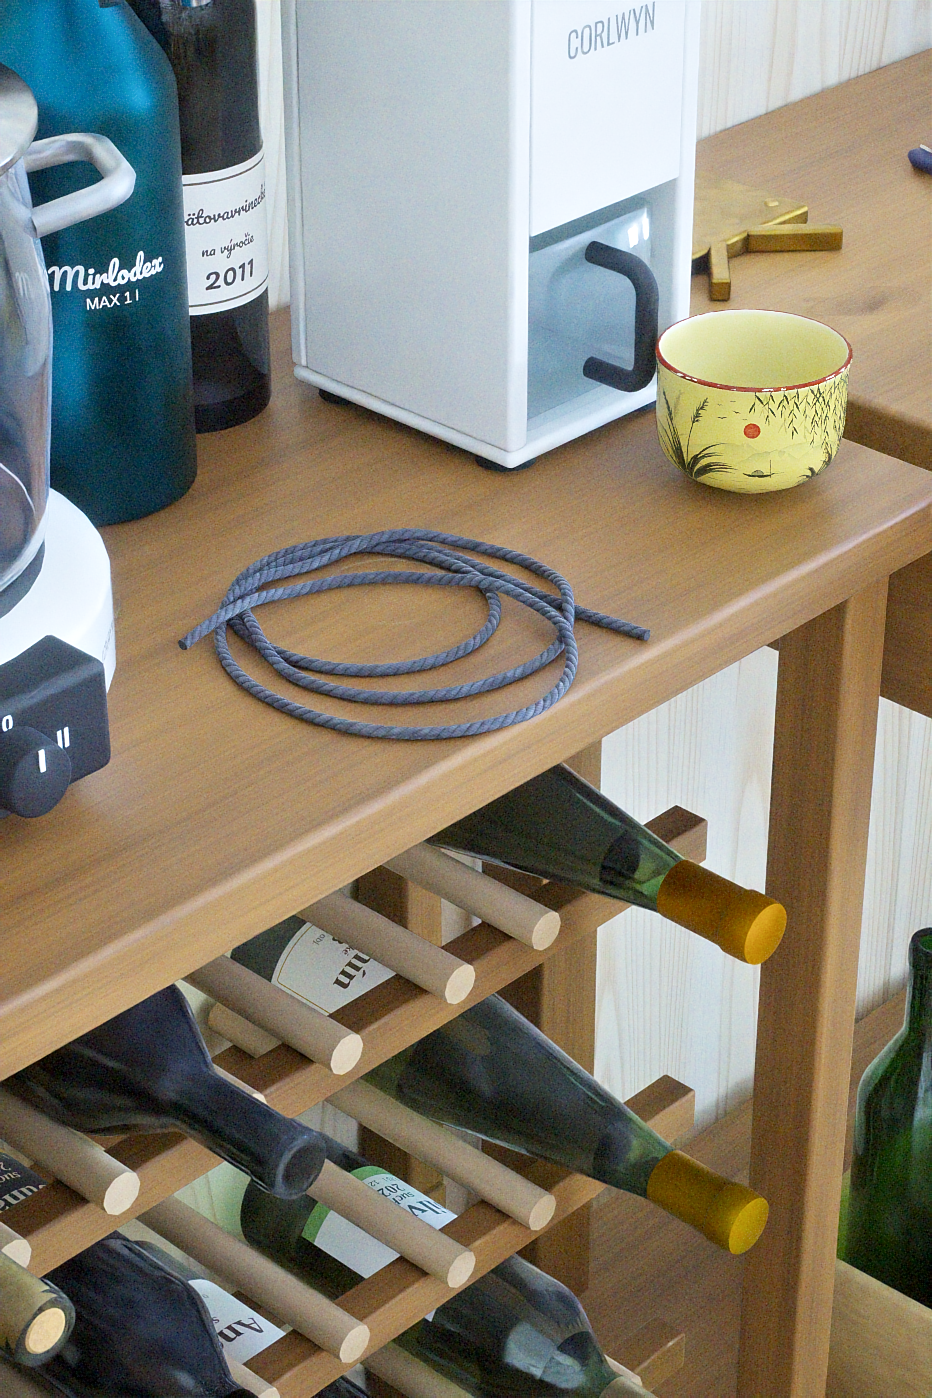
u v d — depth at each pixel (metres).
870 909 2.176
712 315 1.346
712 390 1.284
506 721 1.159
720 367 1.359
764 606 1.260
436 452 1.365
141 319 1.262
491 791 1.166
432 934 1.718
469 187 1.285
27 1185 1.431
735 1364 1.877
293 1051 1.364
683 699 1.902
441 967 1.389
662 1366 1.695
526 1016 1.794
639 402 1.385
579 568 1.271
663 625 1.230
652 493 1.330
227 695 1.183
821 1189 1.550
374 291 1.352
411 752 1.147
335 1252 1.670
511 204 1.272
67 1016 1.034
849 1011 1.503
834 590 1.295
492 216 1.281
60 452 1.281
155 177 1.240
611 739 1.860
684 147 1.342
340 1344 1.428
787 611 1.274
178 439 1.306
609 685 1.199
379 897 1.705
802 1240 1.559
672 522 1.307
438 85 1.275
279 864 1.089
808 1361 1.609
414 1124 1.560
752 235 1.555
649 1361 1.682
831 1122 1.531
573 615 1.224
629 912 1.945
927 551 1.341
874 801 2.124
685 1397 1.853
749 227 1.559
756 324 1.350
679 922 1.394
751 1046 2.121
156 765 1.140
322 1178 1.526
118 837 1.098
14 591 1.118
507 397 1.317
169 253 1.263
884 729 2.099
